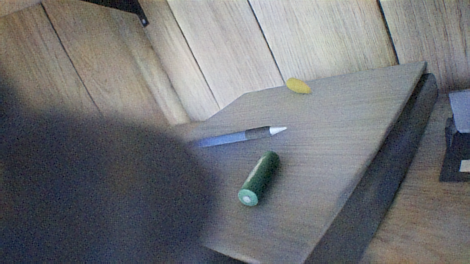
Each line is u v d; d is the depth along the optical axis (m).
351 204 0.184
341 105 0.287
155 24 0.674
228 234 0.186
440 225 0.168
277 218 0.179
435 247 0.157
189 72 0.690
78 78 0.659
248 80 0.582
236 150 0.302
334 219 0.179
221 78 0.629
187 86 0.725
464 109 0.202
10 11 0.494
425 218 0.179
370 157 0.192
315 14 0.417
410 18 0.332
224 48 0.576
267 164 0.219
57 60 0.628
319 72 0.468
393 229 0.186
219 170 0.277
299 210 0.176
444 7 0.298
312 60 0.464
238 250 0.168
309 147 0.241
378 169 0.201
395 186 0.209
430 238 0.164
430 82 0.285
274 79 0.538
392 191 0.205
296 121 0.301
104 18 0.697
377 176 0.196
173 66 0.718
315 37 0.438
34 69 0.595
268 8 0.463
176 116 0.770
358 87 0.309
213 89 0.667
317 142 0.242
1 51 0.549
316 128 0.266
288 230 0.165
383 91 0.272
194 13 0.575
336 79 0.365
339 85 0.341
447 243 0.154
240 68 0.578
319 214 0.165
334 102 0.302
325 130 0.255
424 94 0.269
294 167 0.224
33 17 0.589
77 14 0.654
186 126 0.687
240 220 0.194
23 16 0.575
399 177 0.214
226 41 0.562
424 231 0.171
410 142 0.232
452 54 0.319
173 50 0.684
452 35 0.308
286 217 0.176
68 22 0.641
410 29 0.339
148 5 0.653
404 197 0.206
